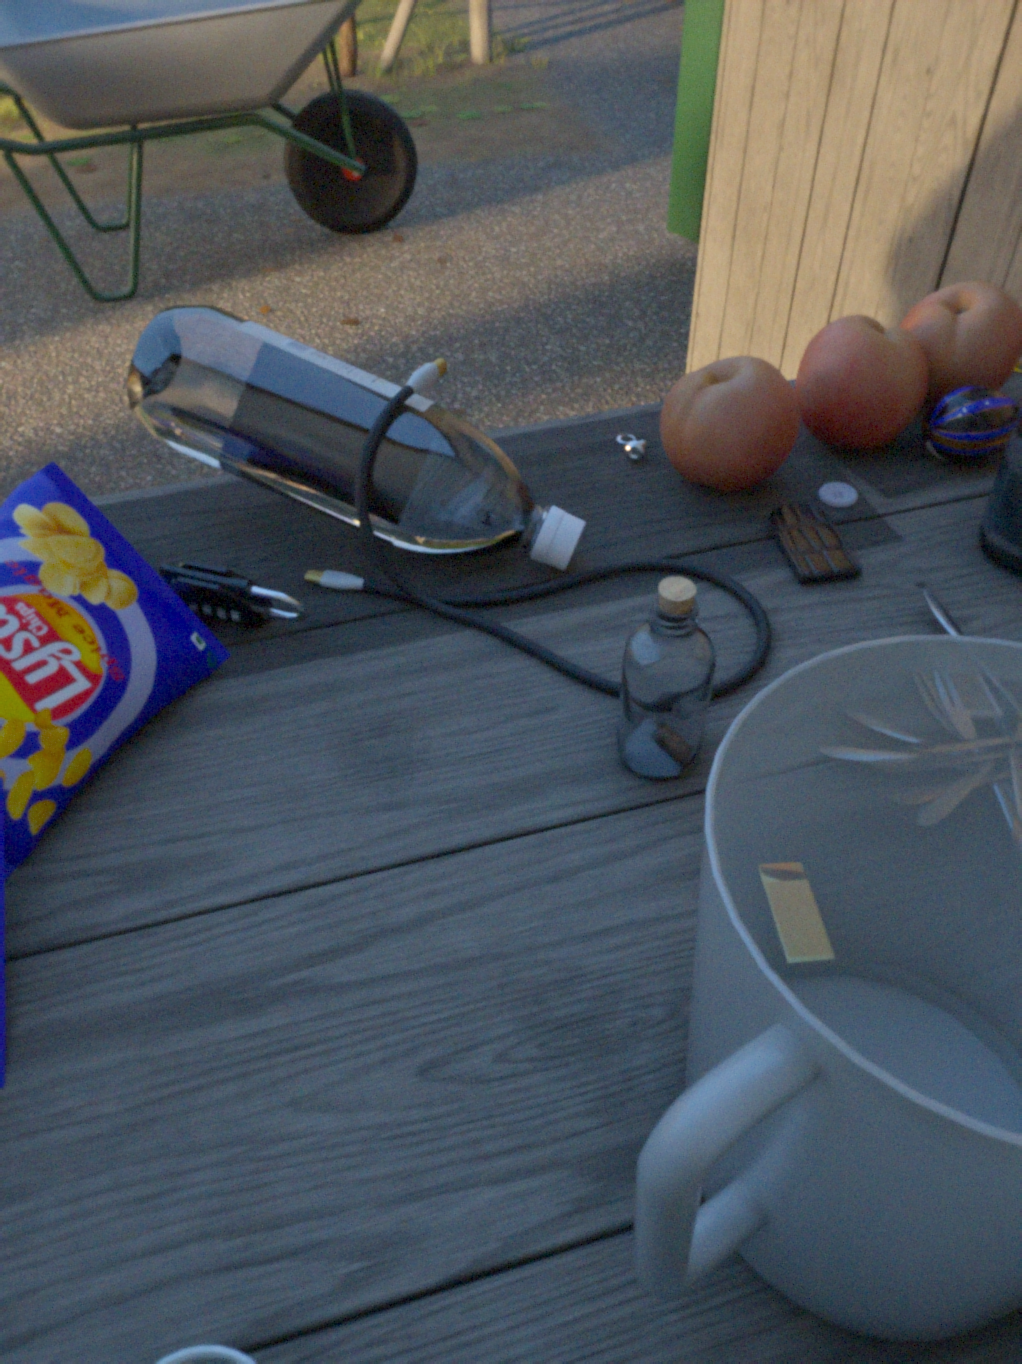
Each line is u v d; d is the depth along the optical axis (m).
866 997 0.397
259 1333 0.327
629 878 0.444
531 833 0.465
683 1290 0.279
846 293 1.637
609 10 4.907
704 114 2.690
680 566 0.585
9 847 0.448
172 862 0.456
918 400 0.636
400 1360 0.322
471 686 0.529
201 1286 0.337
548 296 2.777
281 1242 0.346
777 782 0.321
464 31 4.697
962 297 0.667
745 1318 0.328
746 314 1.971
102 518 0.519
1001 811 0.334
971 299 0.663
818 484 0.648
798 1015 0.217
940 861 0.356
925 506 0.632
